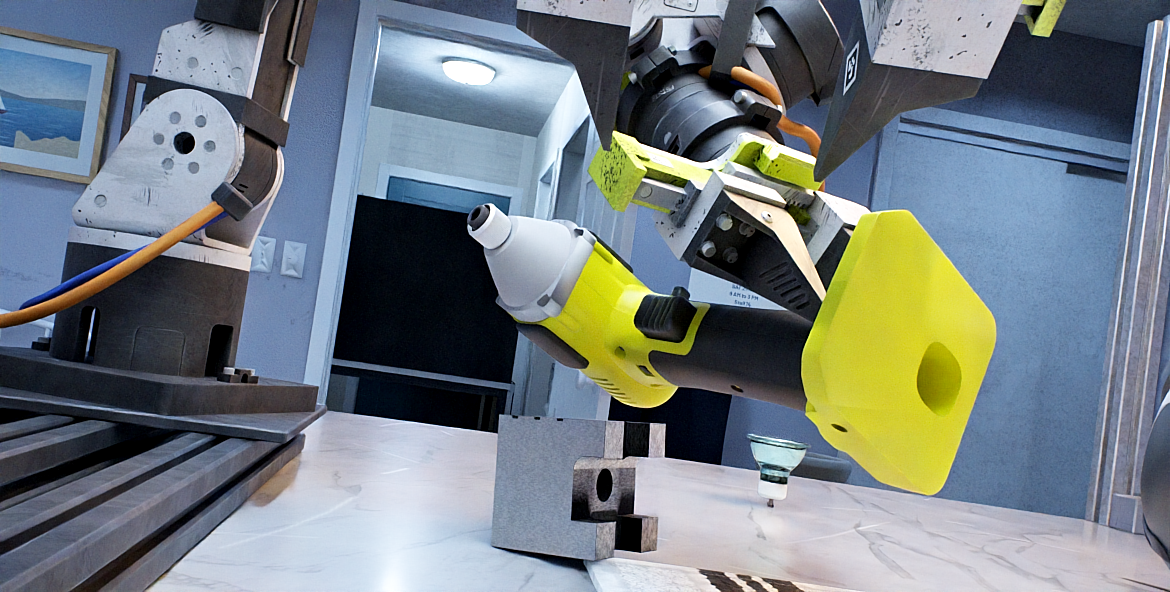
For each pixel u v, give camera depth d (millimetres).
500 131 7303
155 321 546
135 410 504
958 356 421
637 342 510
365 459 735
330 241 3534
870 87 344
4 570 228
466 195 7260
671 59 542
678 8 537
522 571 447
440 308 5264
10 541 264
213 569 377
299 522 482
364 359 5222
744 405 3763
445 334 5270
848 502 959
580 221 3569
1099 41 3993
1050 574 701
